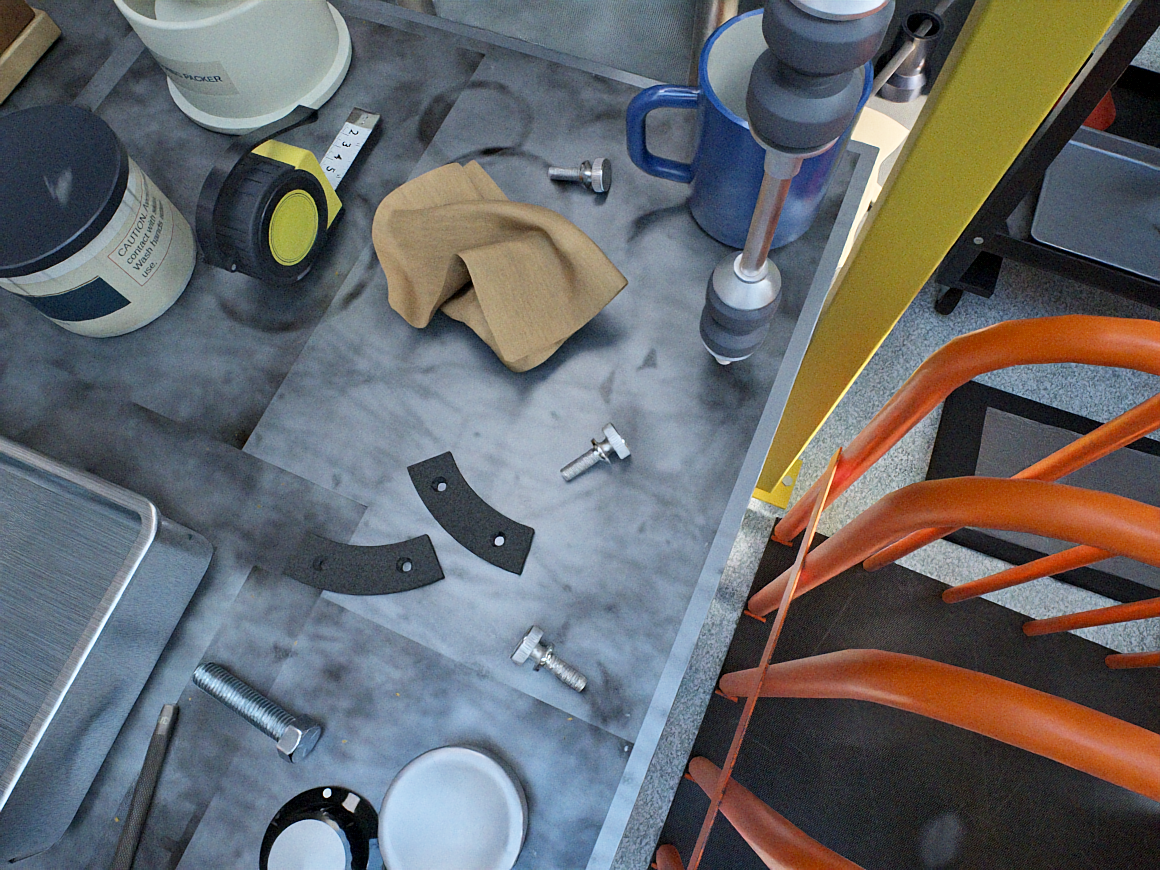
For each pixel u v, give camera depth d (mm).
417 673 345
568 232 368
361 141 442
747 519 1172
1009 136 425
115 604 298
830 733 1055
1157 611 809
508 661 345
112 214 355
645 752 329
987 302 1282
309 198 396
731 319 322
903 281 581
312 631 354
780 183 251
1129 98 1149
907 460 1192
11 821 286
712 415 382
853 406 1228
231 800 330
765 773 1041
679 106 356
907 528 524
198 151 458
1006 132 423
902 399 626
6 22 461
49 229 346
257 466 384
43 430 397
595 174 416
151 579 321
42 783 297
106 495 313
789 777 1038
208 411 396
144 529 307
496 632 350
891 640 1094
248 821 327
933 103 434
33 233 345
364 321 410
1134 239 1059
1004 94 402
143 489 383
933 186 482
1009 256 1060
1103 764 369
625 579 355
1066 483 1129
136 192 373
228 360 406
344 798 324
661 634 346
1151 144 1118
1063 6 348
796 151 223
